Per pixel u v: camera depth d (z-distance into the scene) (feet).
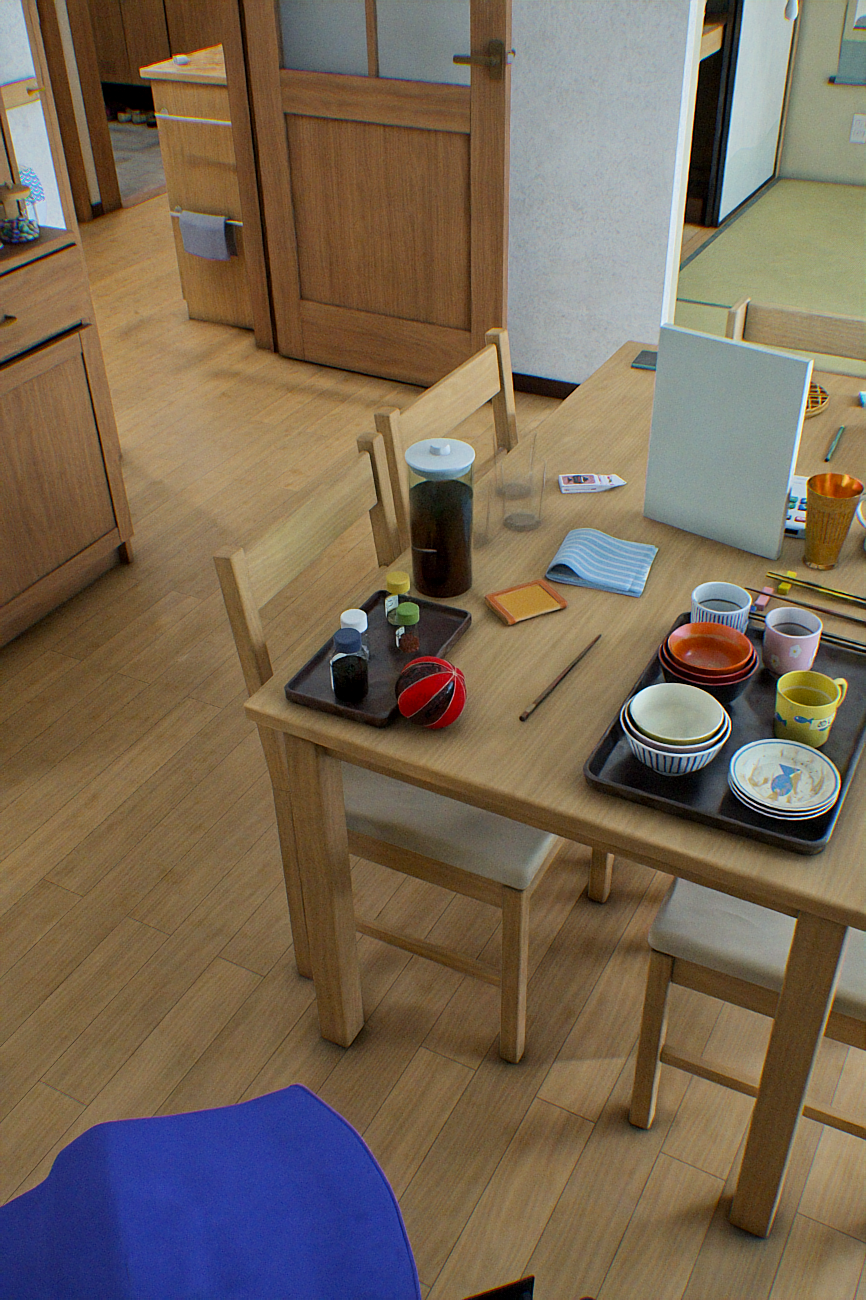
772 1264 5.933
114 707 9.555
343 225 13.581
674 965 5.739
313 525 6.299
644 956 7.453
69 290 9.572
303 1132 3.288
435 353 13.824
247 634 5.925
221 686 9.733
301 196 13.659
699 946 5.575
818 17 19.104
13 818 8.581
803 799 4.787
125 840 8.375
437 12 11.768
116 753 9.112
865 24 18.828
